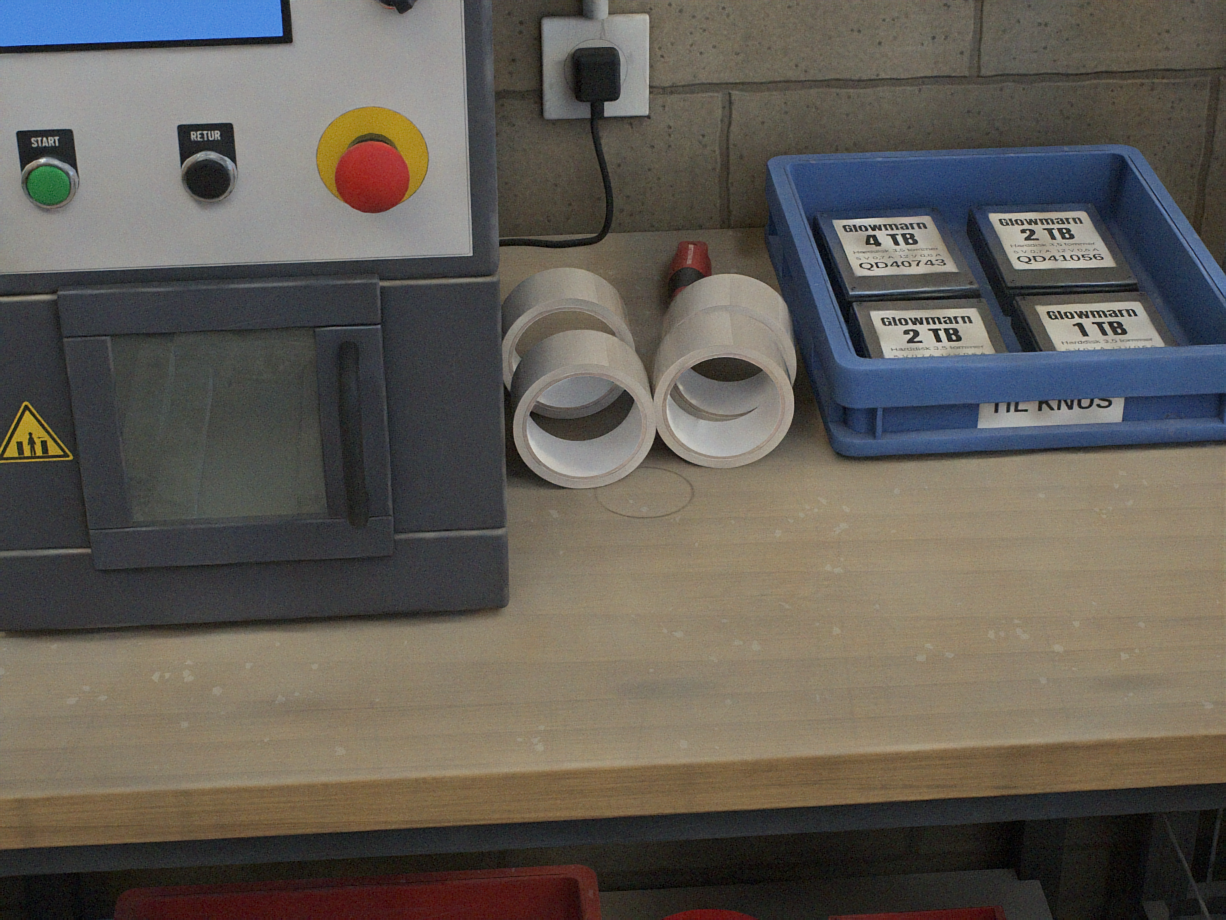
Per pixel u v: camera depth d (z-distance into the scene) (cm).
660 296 183.6
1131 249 186.9
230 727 136.3
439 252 131.9
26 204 128.4
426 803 133.6
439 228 131.2
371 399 134.9
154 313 131.1
